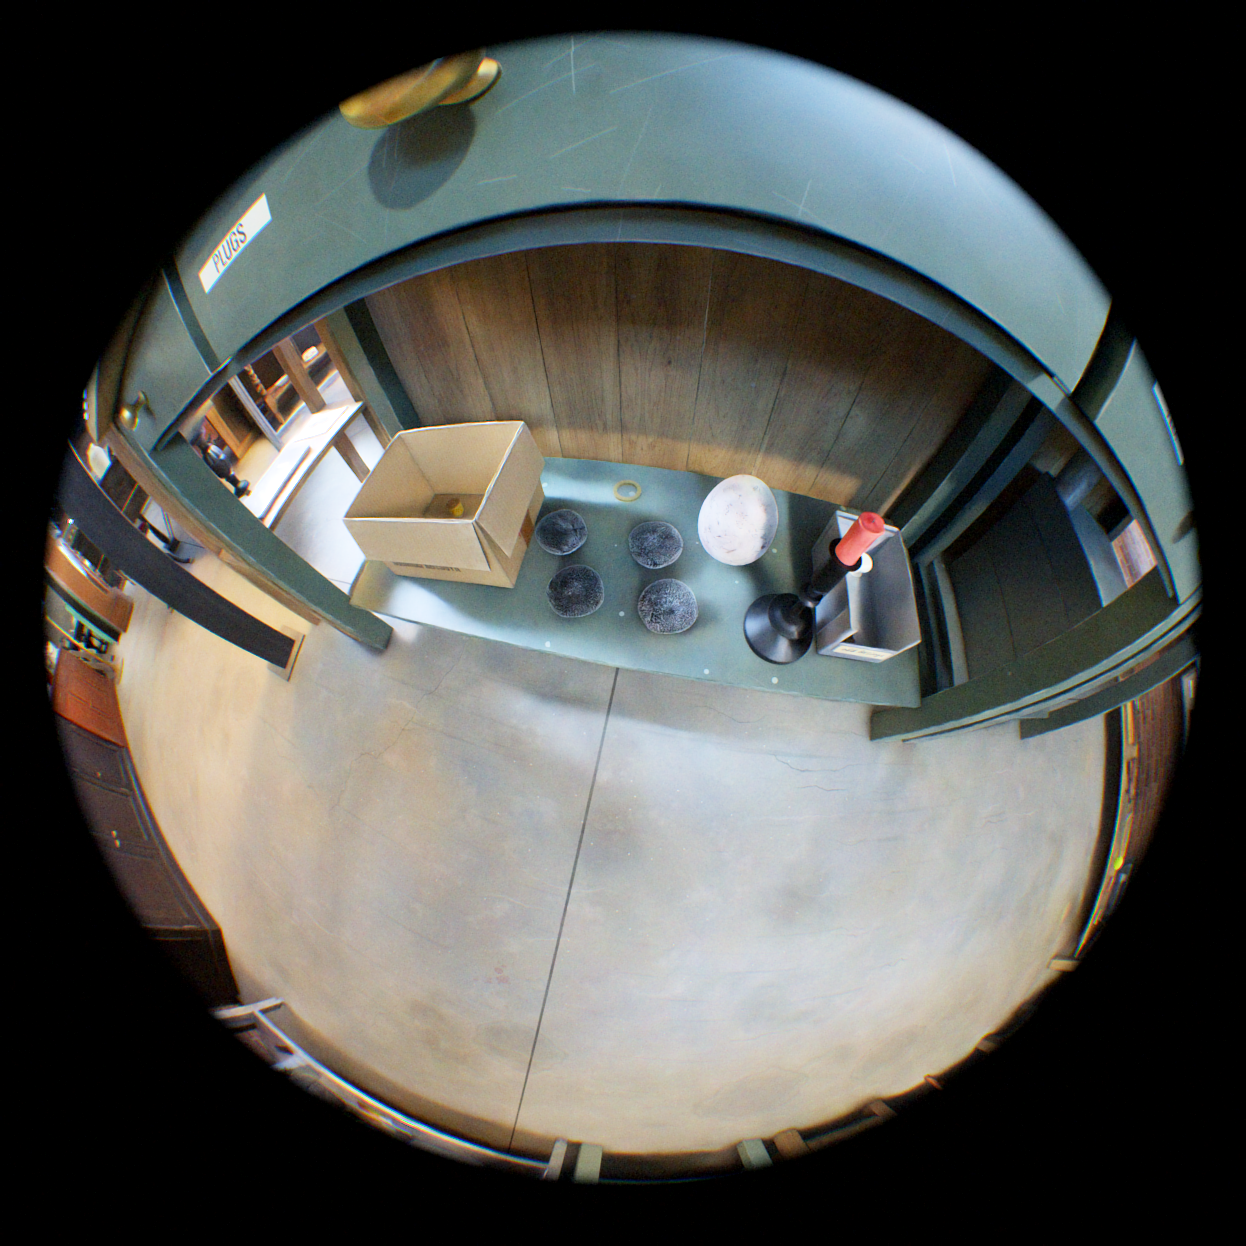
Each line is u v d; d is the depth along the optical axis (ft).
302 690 2.403
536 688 2.439
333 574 2.939
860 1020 0.962
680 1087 0.833
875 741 2.145
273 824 1.797
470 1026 1.171
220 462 2.884
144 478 0.572
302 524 3.320
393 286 1.292
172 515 0.924
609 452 2.567
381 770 2.148
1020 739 1.906
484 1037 1.121
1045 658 0.761
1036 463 1.208
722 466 2.461
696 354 1.695
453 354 1.853
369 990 1.171
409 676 2.479
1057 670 0.672
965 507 1.700
